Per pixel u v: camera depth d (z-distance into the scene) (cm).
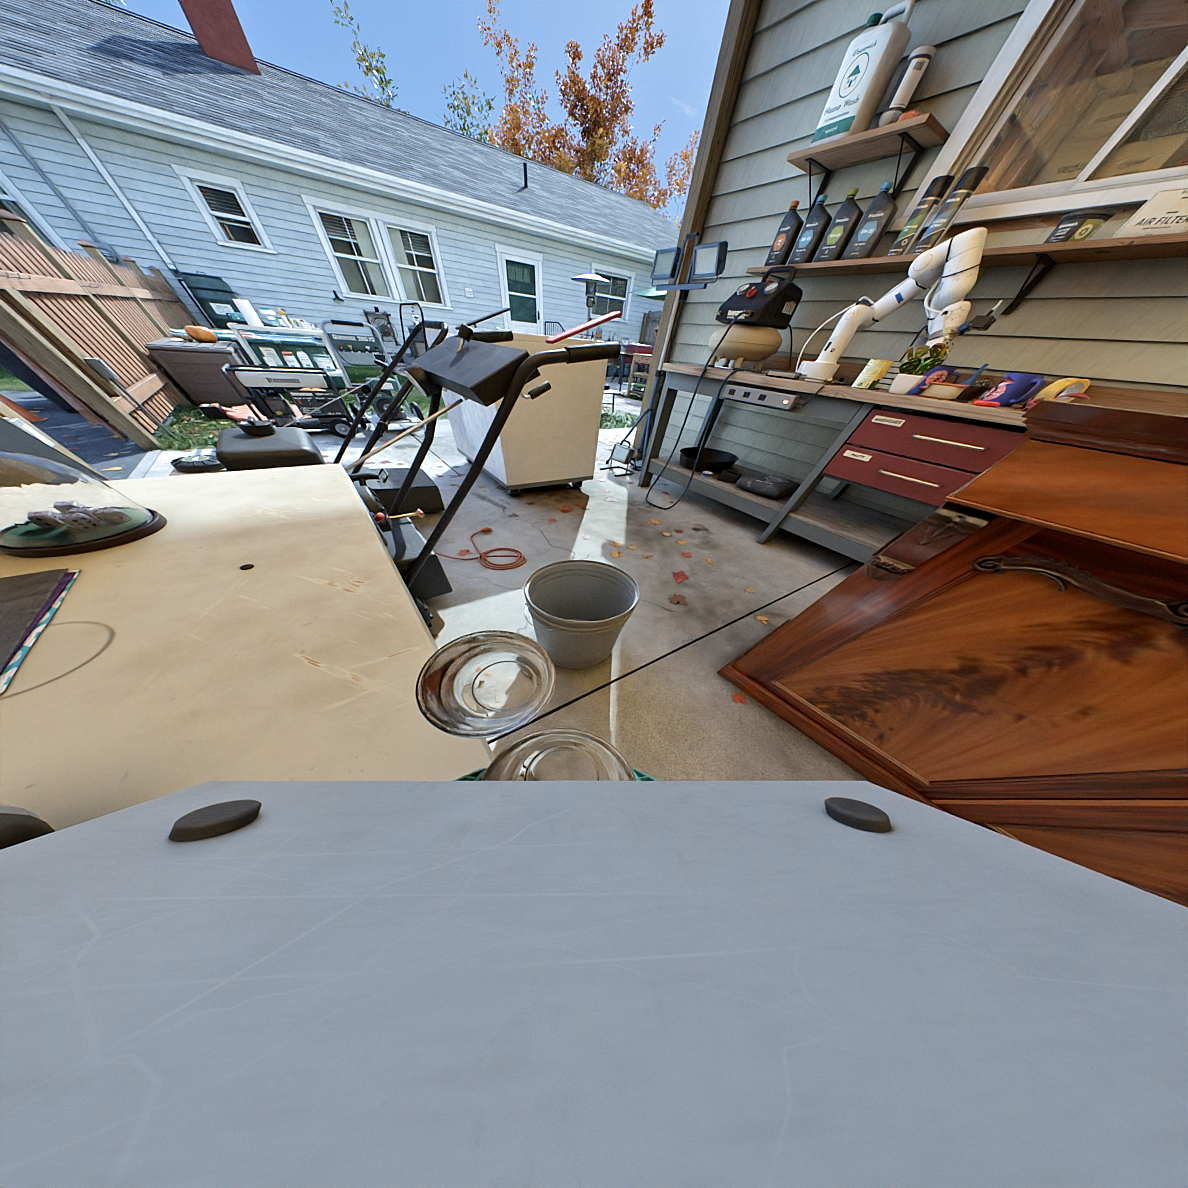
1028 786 54.4
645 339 924.3
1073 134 244.7
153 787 13.5
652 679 96.9
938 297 102.4
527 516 176.8
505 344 126.8
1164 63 220.6
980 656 49.8
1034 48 89.7
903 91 102.9
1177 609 34.2
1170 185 83.3
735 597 133.0
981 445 97.1
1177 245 80.8
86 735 14.9
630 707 88.8
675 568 146.9
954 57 98.8
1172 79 80.5
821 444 173.5
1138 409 30.9
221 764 14.4
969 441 98.6
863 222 119.5
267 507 33.2
